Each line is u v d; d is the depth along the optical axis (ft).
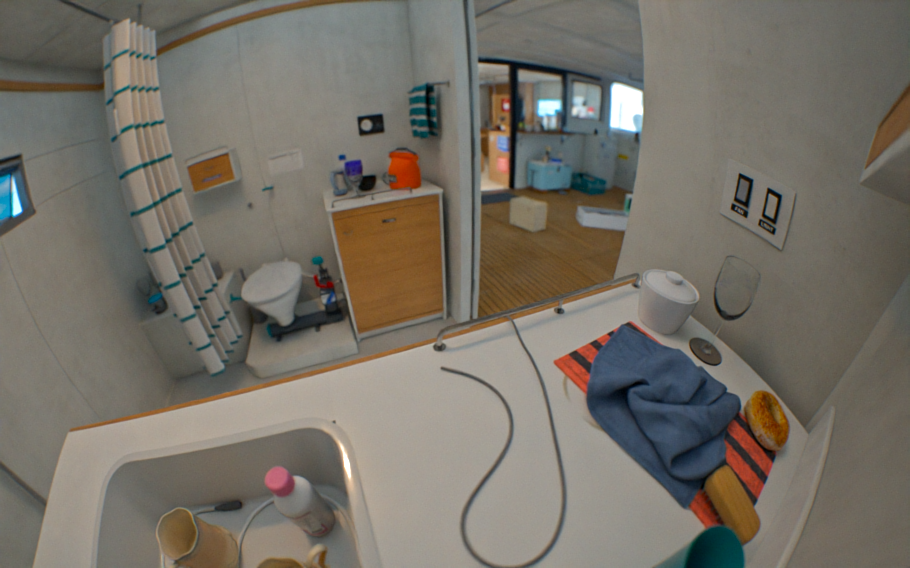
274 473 0.869
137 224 2.767
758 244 0.908
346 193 4.944
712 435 0.741
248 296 4.570
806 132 0.362
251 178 4.852
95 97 2.391
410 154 4.421
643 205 1.649
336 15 3.616
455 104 3.666
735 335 1.167
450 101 3.766
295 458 1.140
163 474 0.977
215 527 0.933
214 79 3.573
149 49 1.849
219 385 5.116
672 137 1.237
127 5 1.153
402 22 4.004
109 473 0.816
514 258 8.245
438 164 4.884
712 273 1.268
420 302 5.806
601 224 9.898
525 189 14.698
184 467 0.996
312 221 5.725
